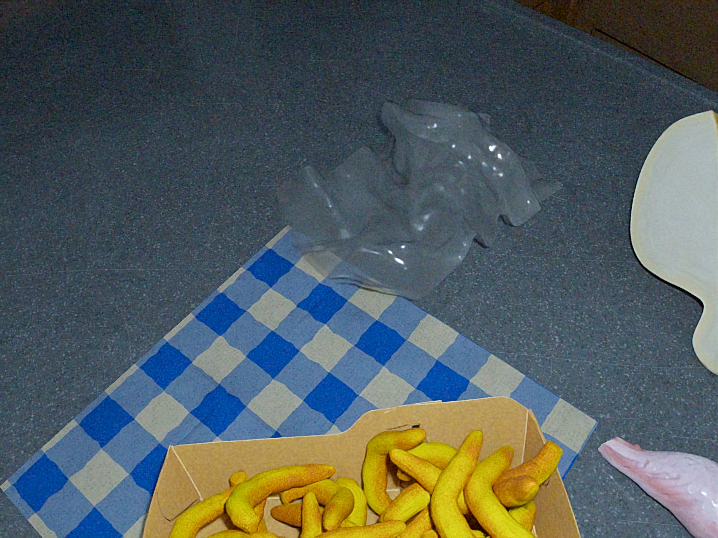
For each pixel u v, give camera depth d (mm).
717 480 309
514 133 515
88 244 457
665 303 412
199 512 305
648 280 424
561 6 1294
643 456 334
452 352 394
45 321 418
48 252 454
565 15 1329
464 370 387
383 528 272
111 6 653
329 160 502
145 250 452
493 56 579
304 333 406
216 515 308
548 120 524
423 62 576
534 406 371
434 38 598
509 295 420
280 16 629
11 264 448
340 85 559
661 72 536
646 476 328
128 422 372
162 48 602
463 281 428
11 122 544
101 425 371
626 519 331
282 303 420
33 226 469
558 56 577
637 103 535
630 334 399
